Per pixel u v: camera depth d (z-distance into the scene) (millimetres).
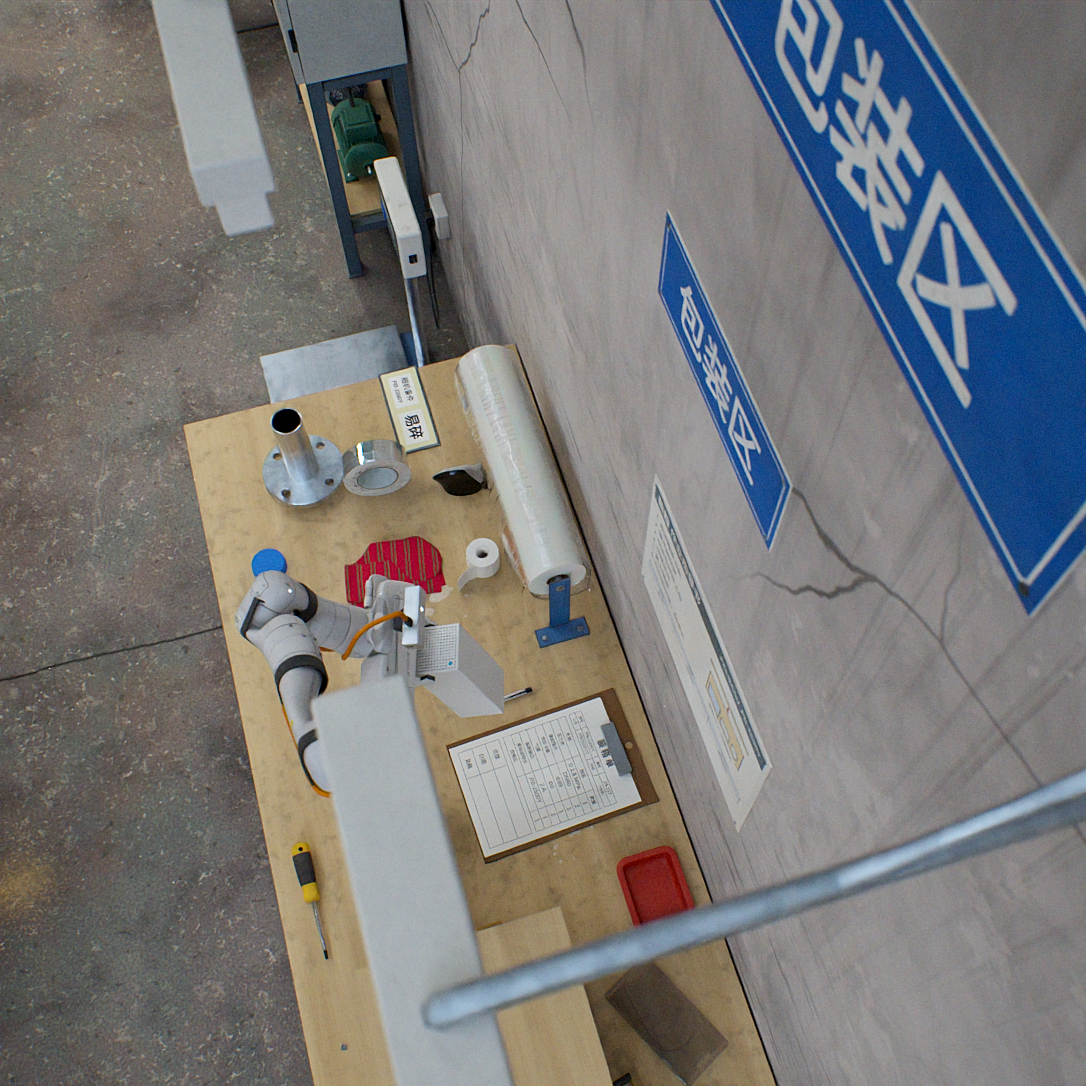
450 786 2278
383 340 3602
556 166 1861
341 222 3611
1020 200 695
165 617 3299
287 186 3985
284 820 2248
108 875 2991
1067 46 625
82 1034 2828
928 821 1089
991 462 806
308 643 1690
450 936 584
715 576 1584
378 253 3862
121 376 3648
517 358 2713
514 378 2434
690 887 2198
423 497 2554
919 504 936
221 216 847
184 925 2939
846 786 1288
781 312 1111
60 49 4261
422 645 1830
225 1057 2808
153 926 2937
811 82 918
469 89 2451
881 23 794
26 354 3682
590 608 2442
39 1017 2844
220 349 3694
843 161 901
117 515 3438
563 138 1767
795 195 1010
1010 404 763
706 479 1503
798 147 972
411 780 618
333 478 2532
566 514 2321
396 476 2512
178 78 837
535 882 2200
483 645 2405
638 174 1442
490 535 2515
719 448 1414
